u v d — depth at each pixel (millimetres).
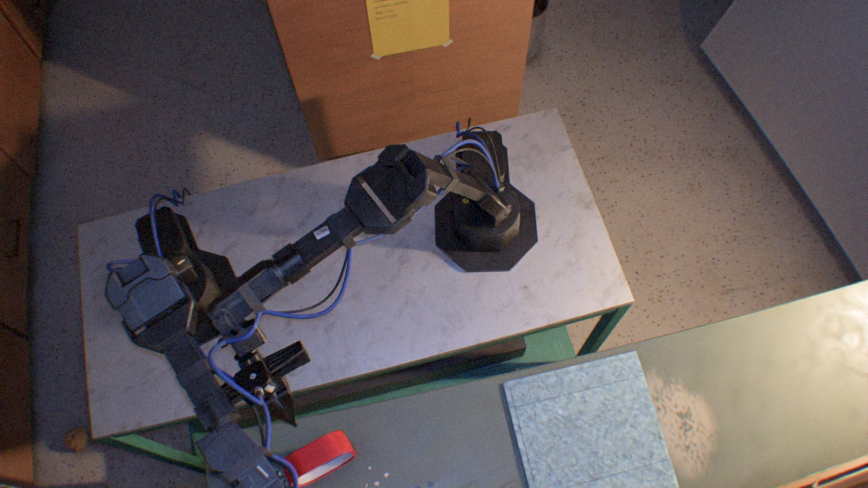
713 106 2435
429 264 1357
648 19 2609
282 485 833
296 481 872
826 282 2142
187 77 2543
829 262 2171
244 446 845
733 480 1080
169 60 2581
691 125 2402
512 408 1140
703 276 2165
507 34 1895
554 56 2538
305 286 1344
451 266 1354
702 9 2630
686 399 1140
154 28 2654
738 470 1086
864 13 1821
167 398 1256
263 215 1410
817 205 2123
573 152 1455
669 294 2143
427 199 992
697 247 2207
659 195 2289
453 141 1472
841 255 2180
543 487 1084
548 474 1093
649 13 2622
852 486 733
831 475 1030
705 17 2613
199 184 2347
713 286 2150
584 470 1094
